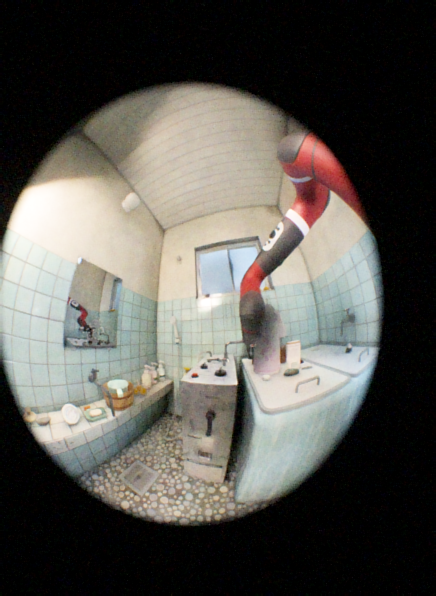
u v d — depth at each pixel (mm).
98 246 574
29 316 150
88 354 465
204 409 337
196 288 1157
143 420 634
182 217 1320
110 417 341
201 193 985
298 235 188
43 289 234
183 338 1058
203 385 363
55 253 285
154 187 876
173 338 1099
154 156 553
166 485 175
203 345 972
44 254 218
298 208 154
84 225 439
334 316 367
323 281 480
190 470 252
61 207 243
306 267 693
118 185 640
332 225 243
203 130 344
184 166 686
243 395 518
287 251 237
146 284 1100
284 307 751
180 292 1177
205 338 979
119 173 606
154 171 702
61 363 287
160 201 1060
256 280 361
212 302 1022
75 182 262
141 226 1027
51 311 278
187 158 608
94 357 500
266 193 814
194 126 313
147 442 493
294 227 185
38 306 205
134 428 526
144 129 285
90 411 291
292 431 123
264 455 129
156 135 363
